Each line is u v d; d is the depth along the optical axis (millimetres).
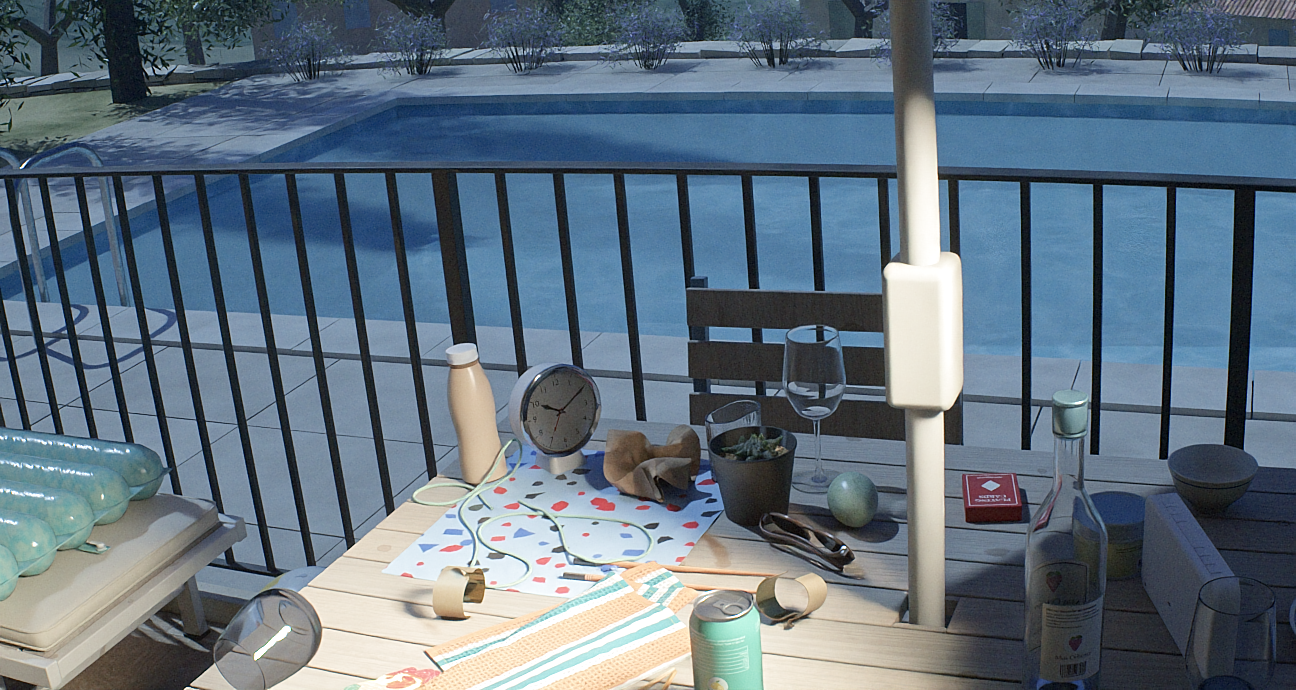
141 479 2864
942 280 1395
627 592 1624
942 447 1482
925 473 1481
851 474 1745
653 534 1770
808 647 1509
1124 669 1407
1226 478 1720
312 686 1508
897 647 1492
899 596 1588
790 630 1544
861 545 1705
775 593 1619
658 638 1540
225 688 1512
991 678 1423
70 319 3060
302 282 2773
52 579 2615
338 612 1653
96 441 2933
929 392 1437
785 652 1504
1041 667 1350
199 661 3009
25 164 5489
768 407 2288
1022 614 1526
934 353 1421
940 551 1515
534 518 1837
